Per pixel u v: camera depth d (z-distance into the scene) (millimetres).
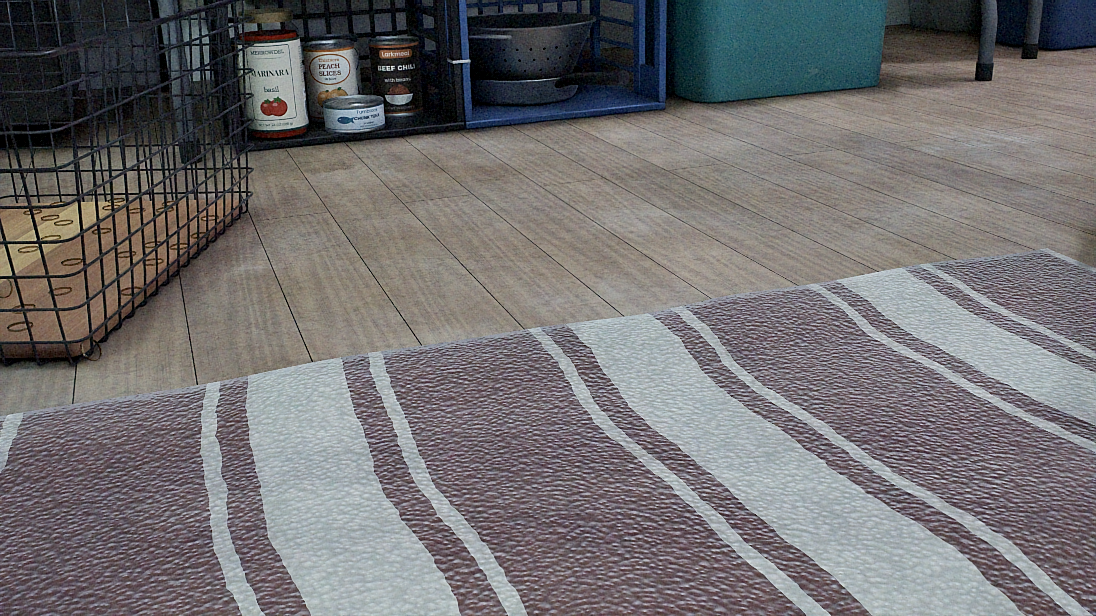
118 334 861
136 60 837
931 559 530
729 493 595
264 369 788
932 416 674
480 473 623
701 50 1700
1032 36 2047
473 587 519
